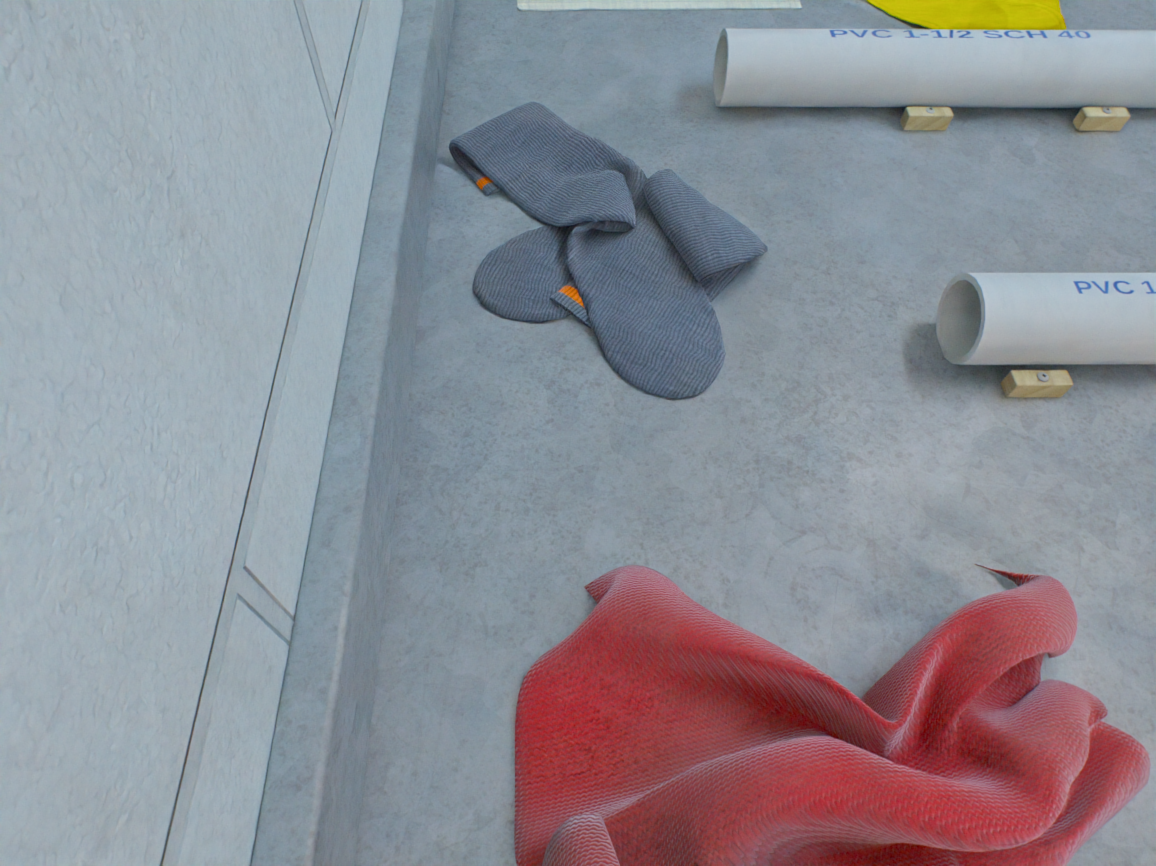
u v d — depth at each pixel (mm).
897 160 499
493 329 421
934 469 377
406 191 393
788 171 492
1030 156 502
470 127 512
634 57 556
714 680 304
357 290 356
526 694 313
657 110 524
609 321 414
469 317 425
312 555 286
